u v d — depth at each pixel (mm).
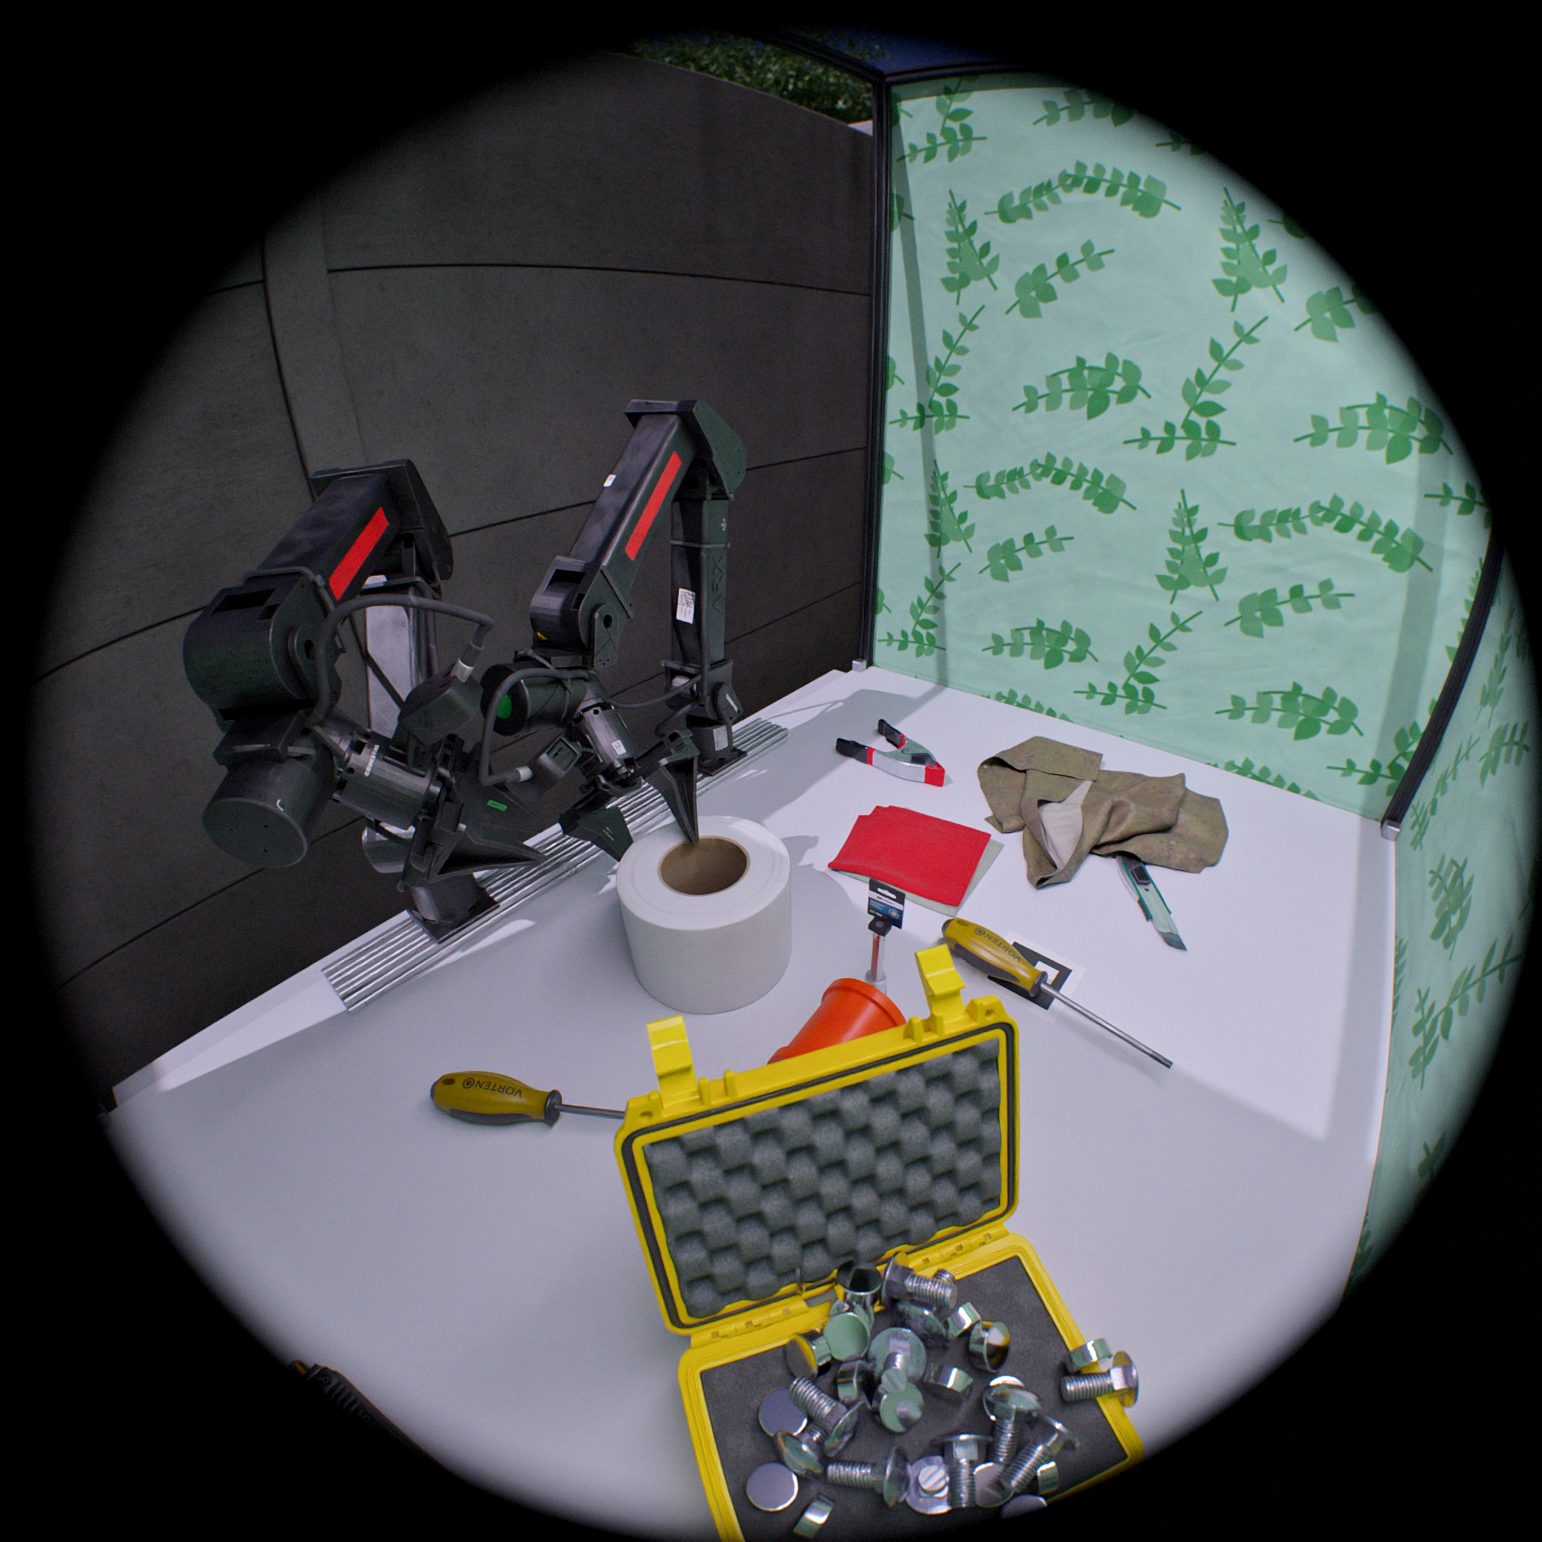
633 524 607
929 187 779
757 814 822
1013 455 884
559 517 1625
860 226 2114
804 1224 318
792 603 2532
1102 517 847
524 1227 423
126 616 974
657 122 1405
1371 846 733
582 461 1621
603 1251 411
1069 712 1000
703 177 1574
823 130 1818
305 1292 372
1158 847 706
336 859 1440
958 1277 339
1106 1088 501
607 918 675
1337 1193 407
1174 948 619
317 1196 431
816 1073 303
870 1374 295
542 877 700
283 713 388
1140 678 908
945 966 335
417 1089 511
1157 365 723
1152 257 669
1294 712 793
